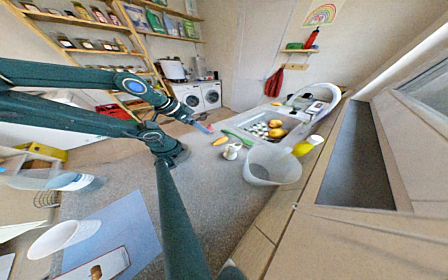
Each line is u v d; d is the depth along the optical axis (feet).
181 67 5.255
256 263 0.503
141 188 1.092
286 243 0.488
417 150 0.650
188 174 1.249
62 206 0.934
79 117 0.568
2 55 3.207
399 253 0.230
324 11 2.914
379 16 2.471
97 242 0.766
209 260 0.723
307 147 1.014
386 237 0.264
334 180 0.679
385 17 2.433
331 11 2.842
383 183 0.678
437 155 0.553
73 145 4.468
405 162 0.647
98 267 0.567
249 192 1.111
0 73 0.381
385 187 0.656
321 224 0.430
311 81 4.106
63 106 0.567
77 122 0.571
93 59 4.312
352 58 3.111
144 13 4.353
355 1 2.544
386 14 2.405
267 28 3.959
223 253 0.752
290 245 0.462
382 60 2.809
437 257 0.195
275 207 0.831
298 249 0.419
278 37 3.895
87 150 4.592
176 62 4.904
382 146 0.973
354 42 2.915
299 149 1.055
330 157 0.853
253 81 5.778
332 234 0.367
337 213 0.415
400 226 0.261
